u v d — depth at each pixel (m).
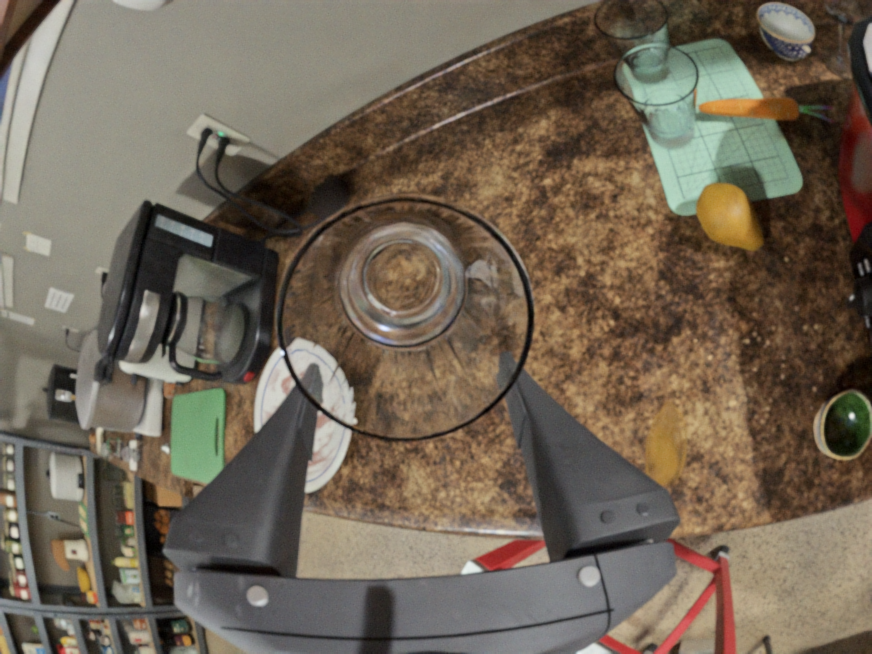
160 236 0.615
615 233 0.467
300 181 0.811
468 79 0.570
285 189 0.833
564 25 0.458
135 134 0.614
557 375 0.473
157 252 0.607
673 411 0.390
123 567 2.083
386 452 0.584
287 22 0.460
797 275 0.333
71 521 2.057
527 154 0.561
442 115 0.650
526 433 0.158
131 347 0.579
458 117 0.651
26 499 1.771
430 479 0.535
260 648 0.077
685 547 0.879
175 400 1.025
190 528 0.107
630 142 0.475
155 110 0.570
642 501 0.116
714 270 0.392
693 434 0.372
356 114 0.648
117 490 2.486
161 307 0.604
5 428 1.763
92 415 0.985
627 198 0.466
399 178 0.696
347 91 0.611
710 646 0.813
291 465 0.138
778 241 0.351
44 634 1.222
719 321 0.379
